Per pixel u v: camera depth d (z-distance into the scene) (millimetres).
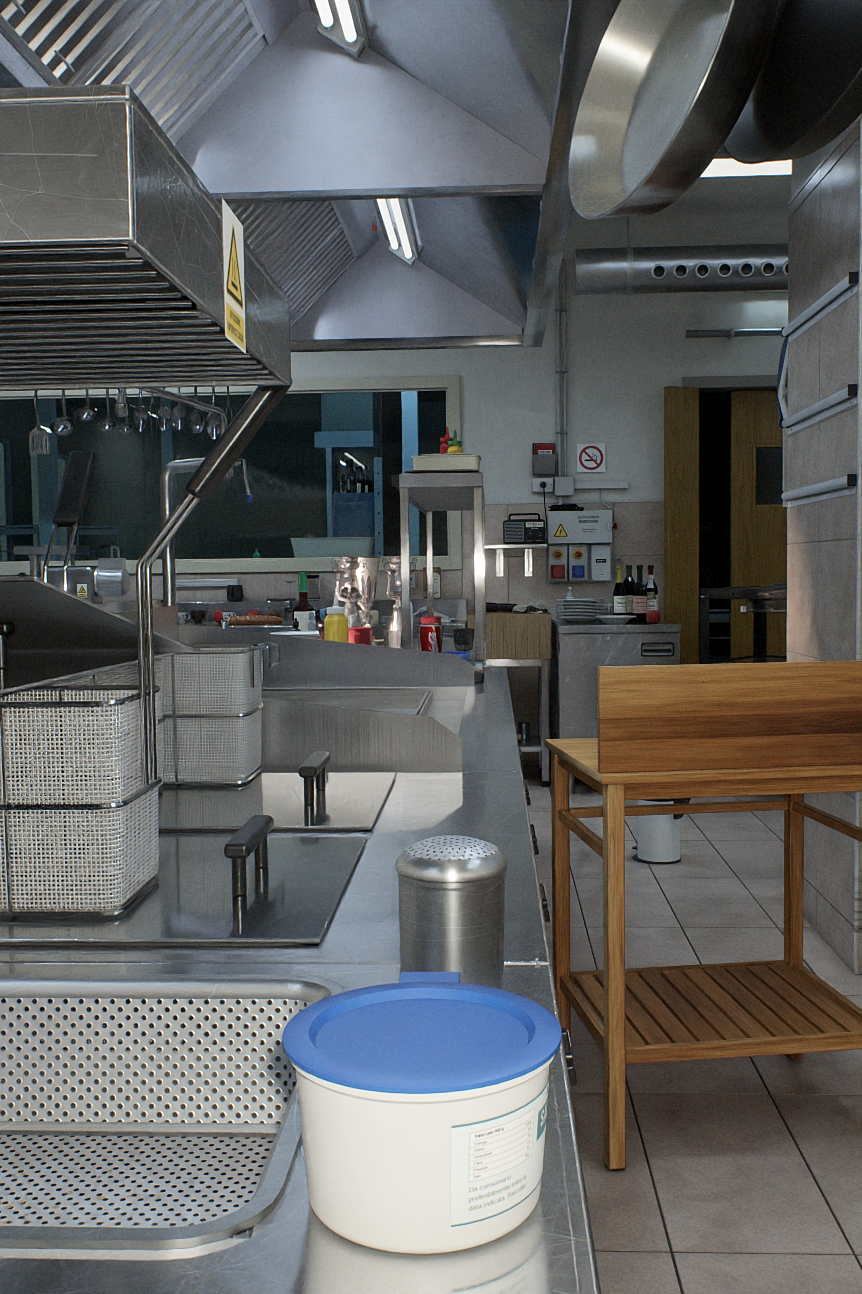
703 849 5031
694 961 3609
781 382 4335
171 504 3510
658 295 7003
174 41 2719
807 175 3928
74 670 1137
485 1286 467
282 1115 803
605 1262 2054
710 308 6993
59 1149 783
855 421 3413
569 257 6962
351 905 1001
